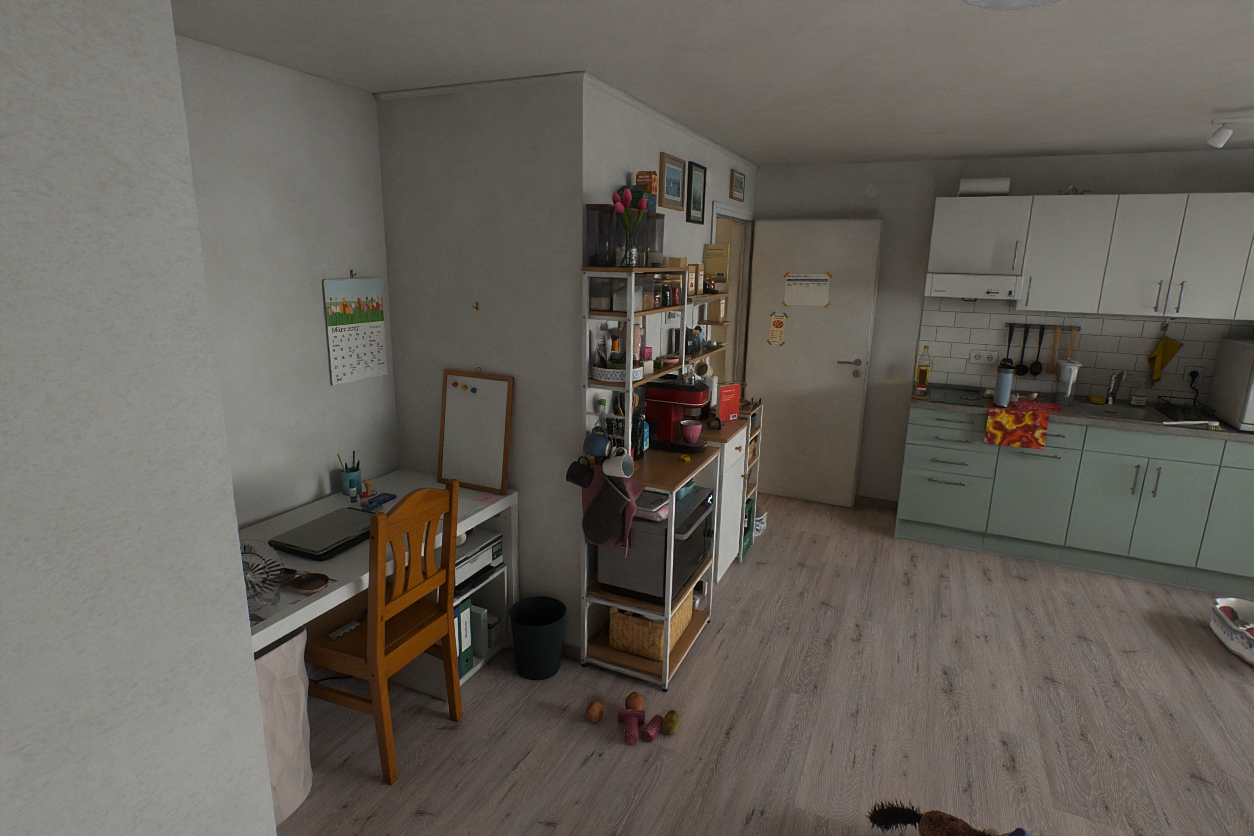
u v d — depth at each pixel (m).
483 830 1.995
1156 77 2.228
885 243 4.342
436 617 2.322
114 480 0.517
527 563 2.873
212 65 2.098
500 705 2.549
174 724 0.584
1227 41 1.862
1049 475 3.706
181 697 0.587
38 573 0.478
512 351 2.678
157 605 0.558
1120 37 1.847
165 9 0.512
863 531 4.264
